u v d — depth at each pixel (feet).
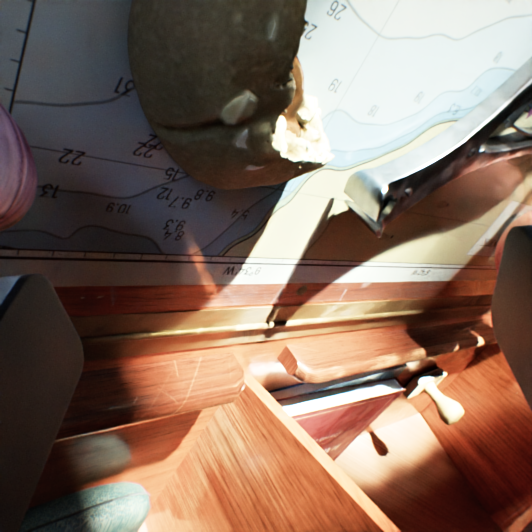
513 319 0.234
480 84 0.826
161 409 0.820
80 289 0.664
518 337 0.230
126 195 0.596
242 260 0.812
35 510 0.982
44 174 0.521
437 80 0.759
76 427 0.719
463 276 1.442
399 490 2.070
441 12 0.664
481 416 2.317
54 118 0.485
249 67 0.443
